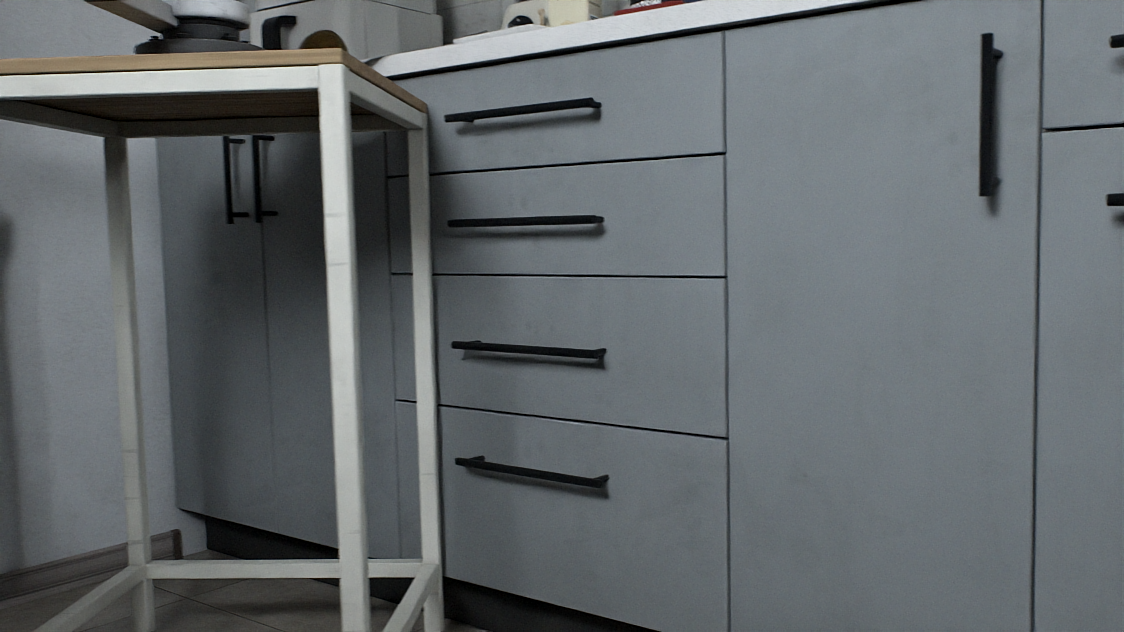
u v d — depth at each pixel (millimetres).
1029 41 1065
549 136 1453
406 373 1668
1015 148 1081
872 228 1181
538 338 1495
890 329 1178
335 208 1117
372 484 1741
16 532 1875
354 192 1708
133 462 1627
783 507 1279
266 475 1919
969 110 1106
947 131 1122
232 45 1295
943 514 1159
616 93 1379
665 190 1345
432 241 1609
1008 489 1114
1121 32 1014
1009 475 1112
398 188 1645
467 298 1573
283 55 1105
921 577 1180
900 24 1143
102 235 1978
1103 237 1038
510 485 1551
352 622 1157
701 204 1314
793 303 1248
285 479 1885
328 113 1108
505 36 1463
